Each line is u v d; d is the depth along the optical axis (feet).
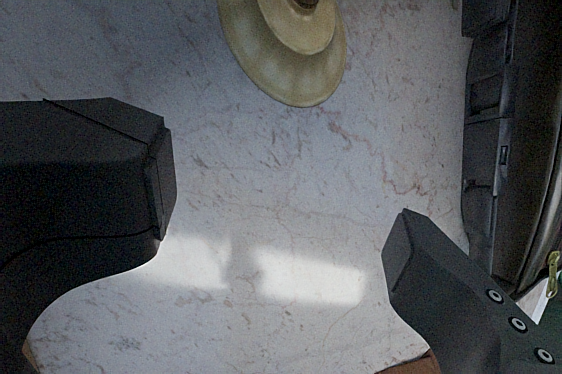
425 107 0.917
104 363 0.877
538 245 0.850
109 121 0.186
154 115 0.211
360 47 0.793
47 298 0.179
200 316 0.923
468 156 0.829
